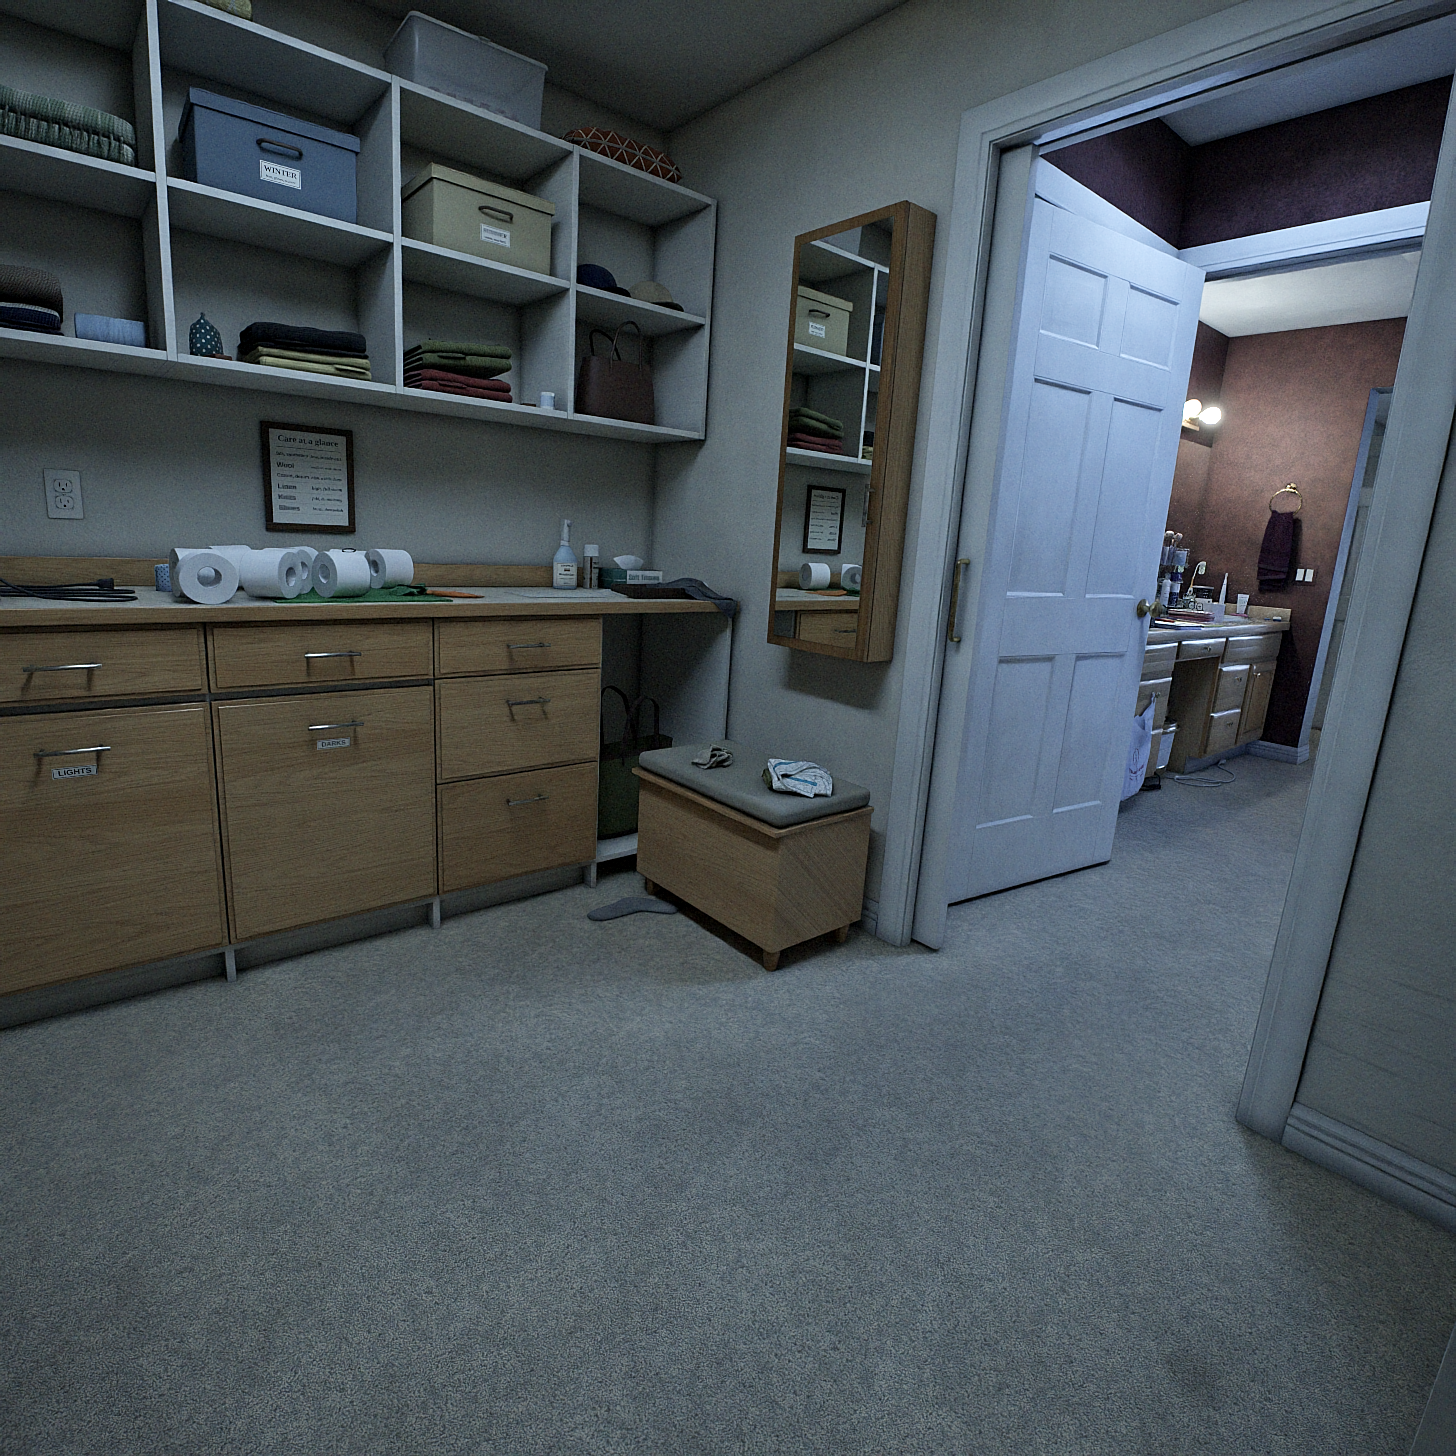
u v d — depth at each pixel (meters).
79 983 1.728
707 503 2.779
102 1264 1.181
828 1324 1.166
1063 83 1.715
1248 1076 1.622
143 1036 1.705
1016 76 1.806
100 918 1.715
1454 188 1.262
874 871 2.353
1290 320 4.370
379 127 2.023
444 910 2.304
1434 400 1.306
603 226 2.685
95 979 1.745
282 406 2.202
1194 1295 1.240
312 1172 1.381
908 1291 1.226
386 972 2.012
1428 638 1.352
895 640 2.219
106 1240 1.221
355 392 2.112
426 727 2.094
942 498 2.050
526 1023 1.841
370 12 2.140
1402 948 1.417
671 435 2.680
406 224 2.224
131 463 2.015
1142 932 2.468
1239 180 2.519
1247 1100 1.627
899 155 2.063
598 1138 1.504
